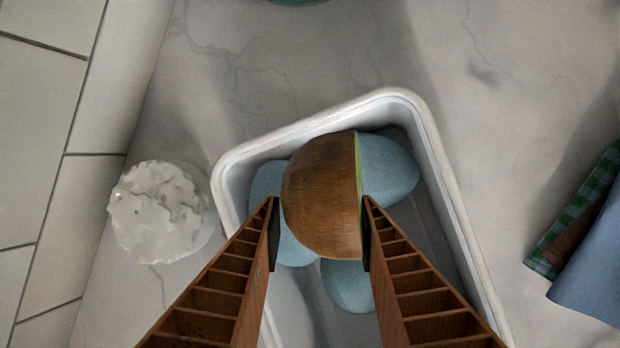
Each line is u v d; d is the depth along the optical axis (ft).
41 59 0.933
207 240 1.245
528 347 1.076
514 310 1.080
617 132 1.000
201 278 0.421
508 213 1.071
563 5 1.014
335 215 0.518
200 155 1.285
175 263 1.328
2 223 1.005
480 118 1.076
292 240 0.932
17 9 0.845
